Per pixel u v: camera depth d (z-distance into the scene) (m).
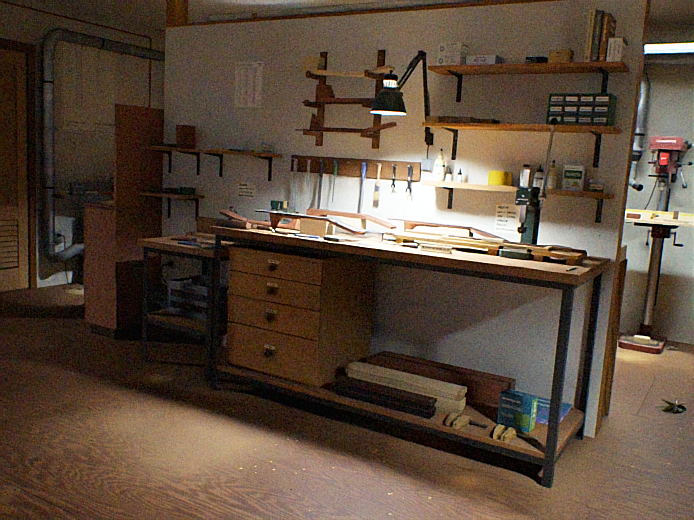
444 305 3.666
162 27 6.741
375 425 3.314
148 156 4.565
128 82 6.576
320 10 3.913
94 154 6.342
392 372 3.322
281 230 3.542
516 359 3.486
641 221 4.875
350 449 3.021
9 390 3.490
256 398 3.586
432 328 3.717
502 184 3.316
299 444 3.042
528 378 3.463
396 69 3.678
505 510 2.561
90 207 4.527
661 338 5.267
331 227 3.331
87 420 3.168
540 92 3.293
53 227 5.929
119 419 3.202
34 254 5.916
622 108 3.109
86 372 3.837
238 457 2.875
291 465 2.829
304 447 3.013
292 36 4.006
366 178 3.840
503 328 3.506
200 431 3.119
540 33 3.266
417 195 3.686
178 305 4.077
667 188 5.104
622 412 3.705
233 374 3.600
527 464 2.974
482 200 3.498
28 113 5.711
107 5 5.846
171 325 3.947
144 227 4.611
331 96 3.793
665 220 4.834
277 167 4.155
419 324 3.755
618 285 3.536
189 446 2.954
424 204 3.670
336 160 3.878
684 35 4.232
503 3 3.338
